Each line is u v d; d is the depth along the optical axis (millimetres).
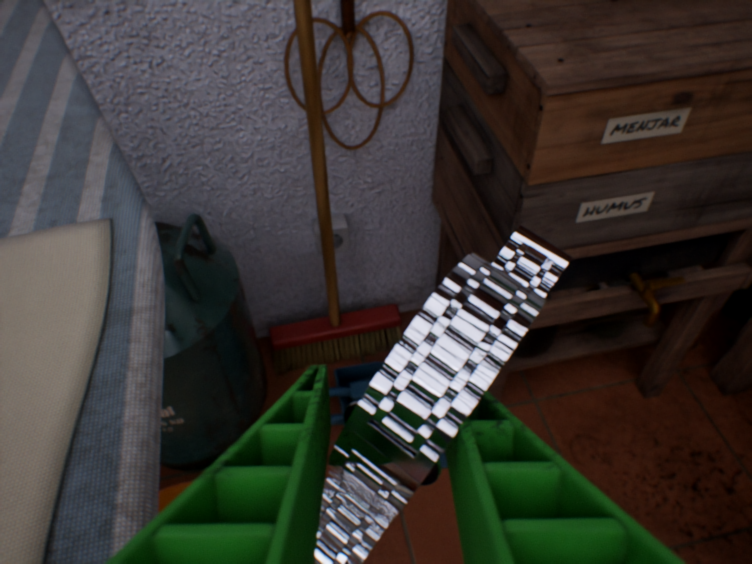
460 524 106
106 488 187
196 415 949
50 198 288
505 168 731
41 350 223
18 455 193
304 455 95
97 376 216
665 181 723
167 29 808
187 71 856
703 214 787
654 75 599
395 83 946
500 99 713
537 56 619
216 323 866
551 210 716
